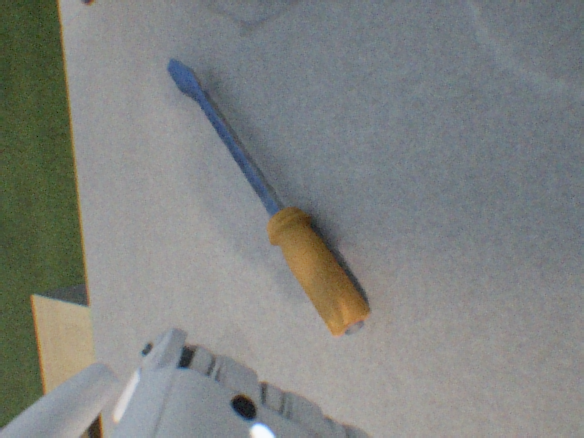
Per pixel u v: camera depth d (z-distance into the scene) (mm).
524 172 161
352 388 232
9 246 4655
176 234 347
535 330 164
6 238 4677
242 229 286
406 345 205
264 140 261
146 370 97
